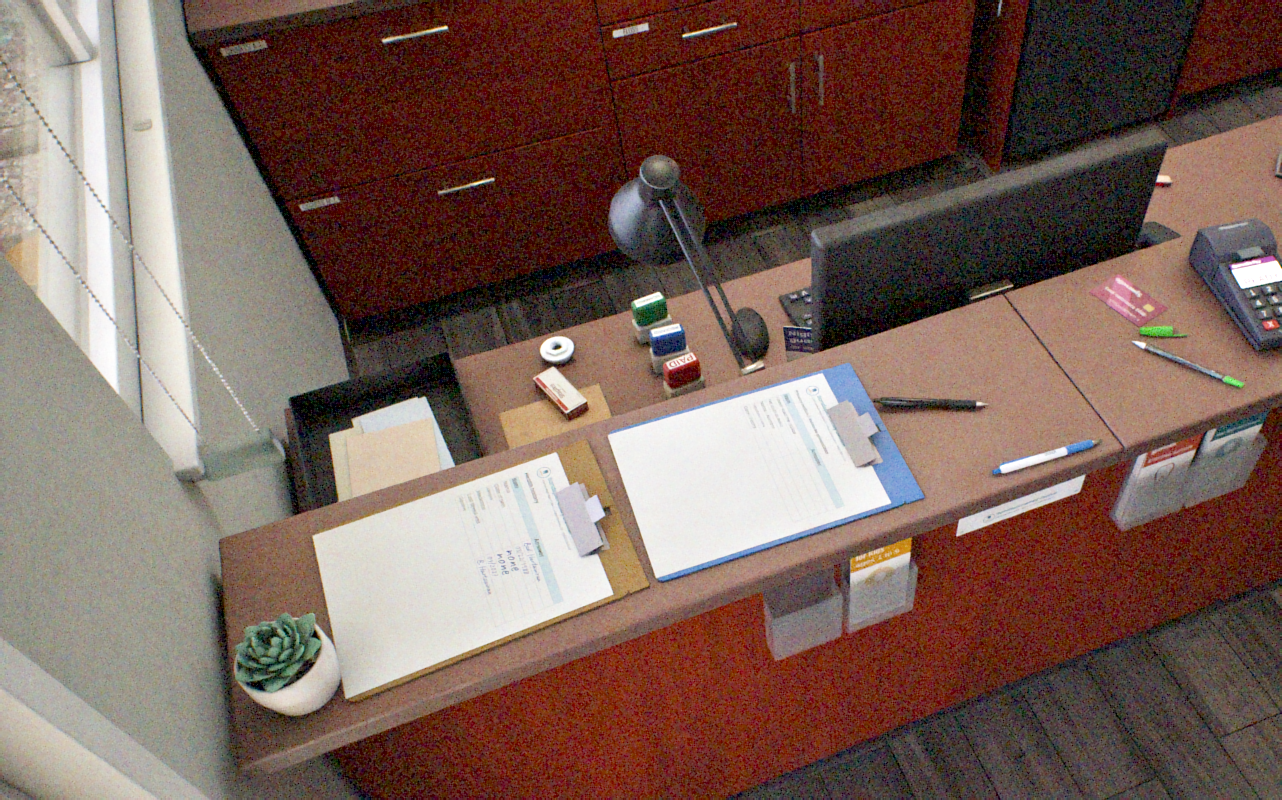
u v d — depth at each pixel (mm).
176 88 1898
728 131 2791
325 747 1059
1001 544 1644
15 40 3795
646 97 2626
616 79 2572
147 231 1448
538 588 1137
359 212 2565
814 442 1251
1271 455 1775
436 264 2753
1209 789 2068
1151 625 2176
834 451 1242
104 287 1315
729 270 3014
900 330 1367
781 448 1247
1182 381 1300
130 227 1459
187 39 2159
